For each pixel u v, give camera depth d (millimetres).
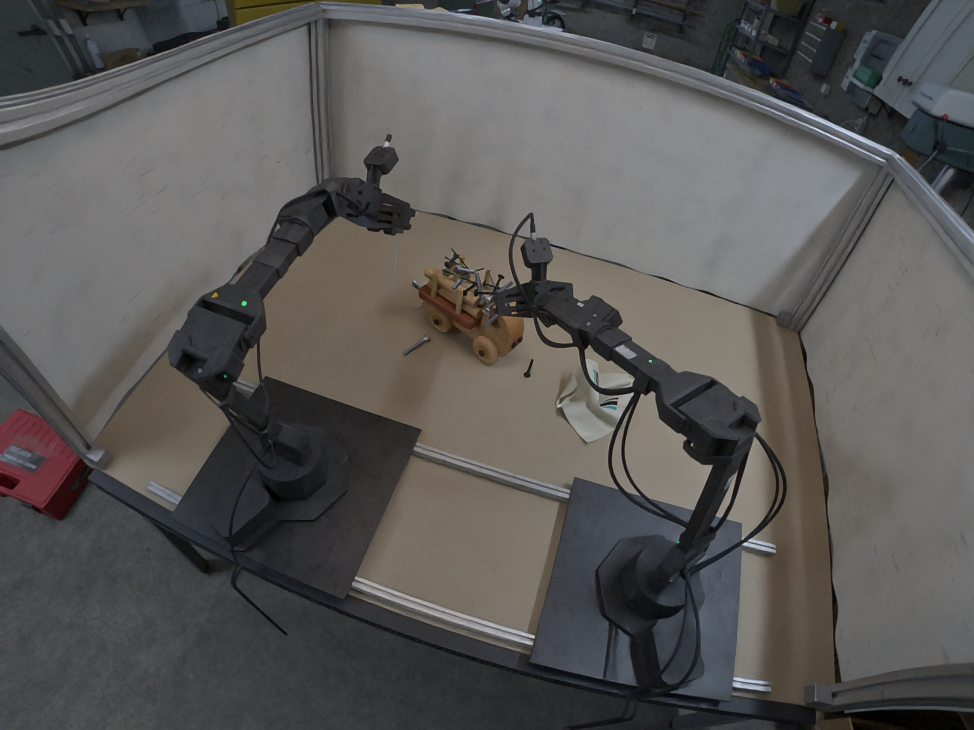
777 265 1398
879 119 2354
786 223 1291
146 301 993
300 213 683
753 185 1255
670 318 1427
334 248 1437
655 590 781
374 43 1240
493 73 1239
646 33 6009
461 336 1264
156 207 936
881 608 742
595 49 1090
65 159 671
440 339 1248
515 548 919
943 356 780
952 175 1606
